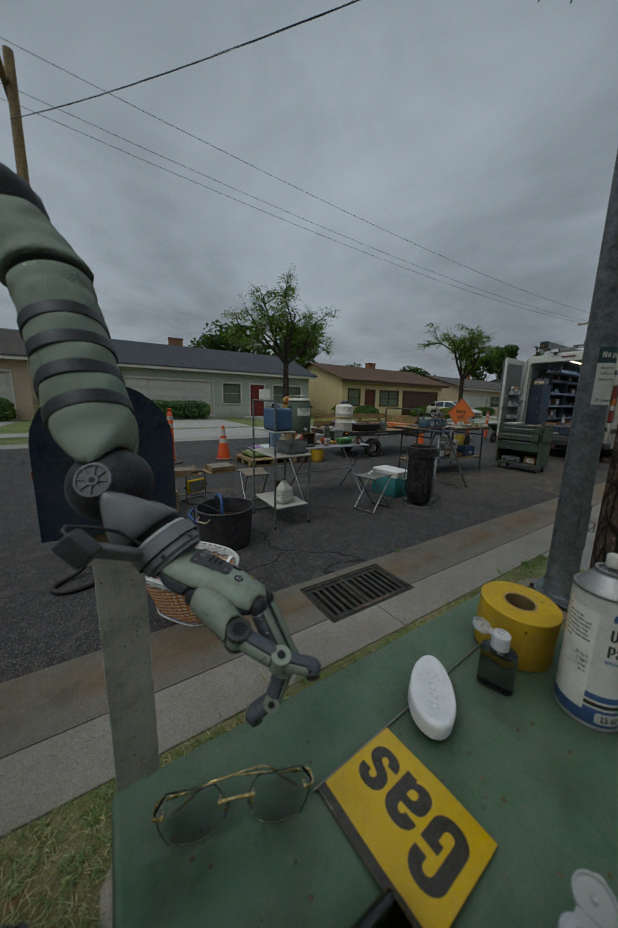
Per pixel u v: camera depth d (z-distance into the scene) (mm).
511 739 363
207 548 2129
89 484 291
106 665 666
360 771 326
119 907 238
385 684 430
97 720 1265
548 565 2100
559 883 255
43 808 983
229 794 306
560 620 454
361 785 314
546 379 8359
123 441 328
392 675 444
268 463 6393
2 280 349
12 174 362
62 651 1602
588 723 378
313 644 1678
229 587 291
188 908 238
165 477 510
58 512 442
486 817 294
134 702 710
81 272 361
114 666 675
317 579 2303
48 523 438
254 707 285
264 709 281
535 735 368
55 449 429
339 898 244
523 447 6107
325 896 245
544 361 8050
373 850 269
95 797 1018
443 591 2175
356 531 3168
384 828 283
